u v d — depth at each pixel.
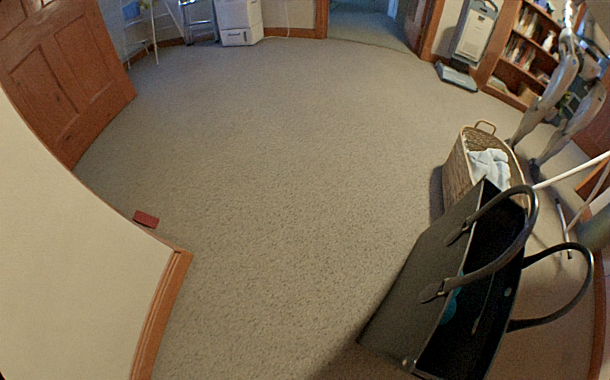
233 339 0.456
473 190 0.364
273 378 0.400
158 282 0.447
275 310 0.508
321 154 0.805
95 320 0.229
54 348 0.104
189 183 0.735
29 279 0.101
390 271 0.563
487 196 0.358
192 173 0.761
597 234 0.356
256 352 0.440
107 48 0.761
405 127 0.904
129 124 0.982
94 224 0.253
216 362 0.413
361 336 0.440
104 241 0.277
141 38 1.644
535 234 0.579
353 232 0.634
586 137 0.881
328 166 0.773
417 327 0.246
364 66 1.250
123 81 1.008
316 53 1.360
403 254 0.590
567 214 0.610
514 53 0.859
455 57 1.089
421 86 1.144
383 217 0.660
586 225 0.462
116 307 0.295
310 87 1.075
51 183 0.158
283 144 0.835
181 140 0.868
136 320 0.354
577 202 0.647
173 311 0.483
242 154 0.808
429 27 1.169
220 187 0.724
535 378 0.231
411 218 0.655
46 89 0.460
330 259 0.589
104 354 0.225
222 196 0.704
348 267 0.575
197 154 0.815
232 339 0.456
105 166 0.800
